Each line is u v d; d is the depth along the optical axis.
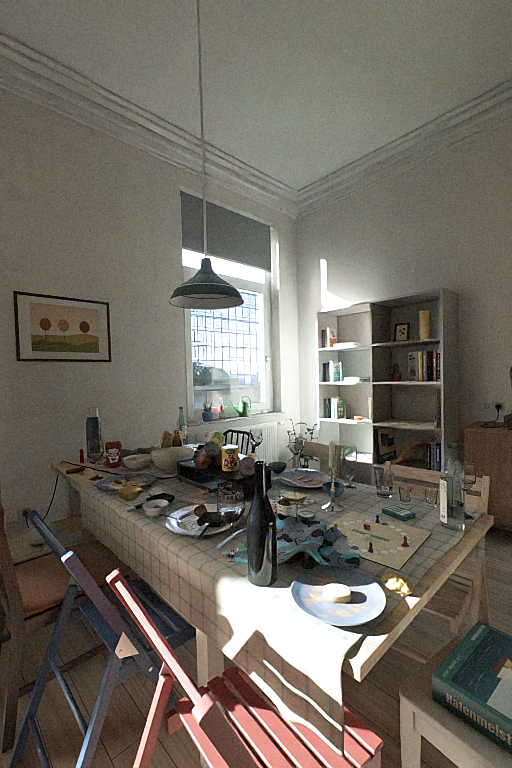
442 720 0.811
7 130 2.209
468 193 2.832
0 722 1.294
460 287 2.904
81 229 2.515
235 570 0.917
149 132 2.774
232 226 3.515
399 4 1.934
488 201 2.735
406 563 0.933
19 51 2.126
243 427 3.458
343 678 1.444
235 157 3.250
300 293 4.134
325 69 2.335
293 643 0.699
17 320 2.243
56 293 2.409
